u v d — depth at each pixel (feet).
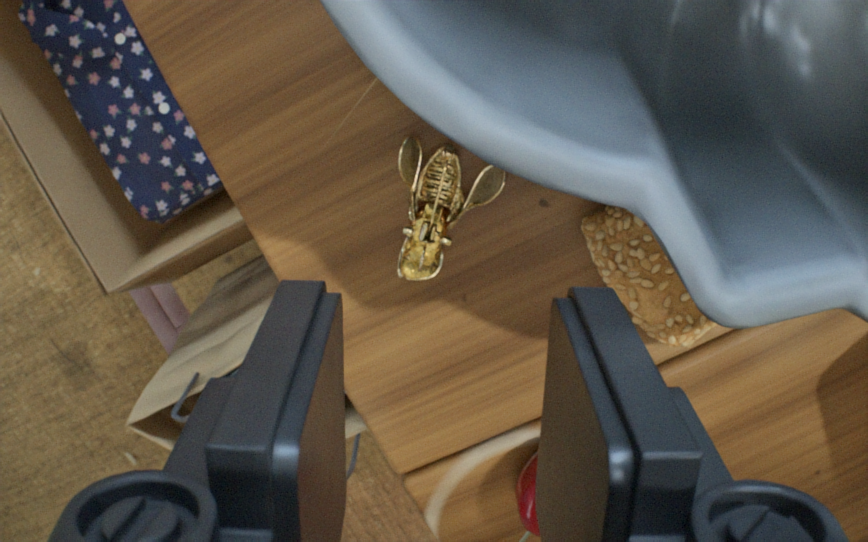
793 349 0.712
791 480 0.763
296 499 0.214
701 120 0.516
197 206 3.056
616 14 0.529
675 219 0.334
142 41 2.316
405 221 0.682
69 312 3.288
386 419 0.750
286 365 0.249
